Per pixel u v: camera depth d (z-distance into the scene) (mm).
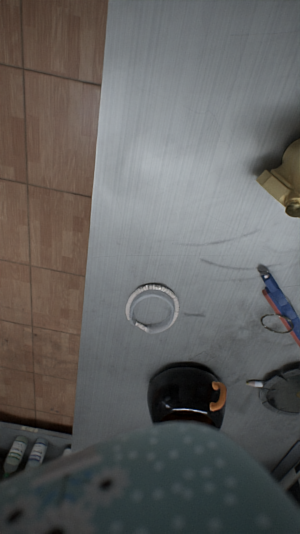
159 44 234
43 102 1026
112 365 435
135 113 261
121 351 418
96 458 55
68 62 959
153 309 374
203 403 374
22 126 1072
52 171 1148
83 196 1189
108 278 355
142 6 223
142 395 465
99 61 951
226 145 268
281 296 334
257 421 475
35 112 1044
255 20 222
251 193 289
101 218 315
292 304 352
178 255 331
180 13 224
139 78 247
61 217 1245
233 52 233
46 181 1170
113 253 337
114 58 242
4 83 1006
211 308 365
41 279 1422
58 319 1548
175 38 232
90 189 1172
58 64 964
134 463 51
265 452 519
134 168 286
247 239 314
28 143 1101
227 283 345
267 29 224
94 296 371
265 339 384
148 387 428
